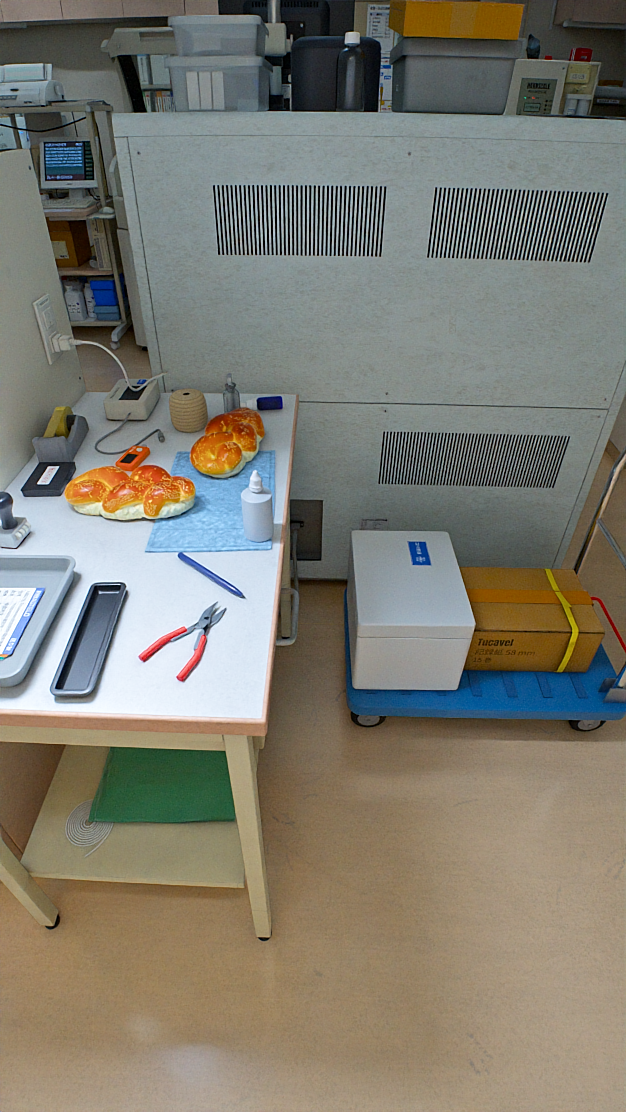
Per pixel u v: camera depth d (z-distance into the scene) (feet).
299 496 5.561
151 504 2.890
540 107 10.963
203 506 3.077
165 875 3.382
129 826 3.614
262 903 3.288
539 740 4.931
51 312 3.640
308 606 6.238
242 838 2.740
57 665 2.226
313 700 5.264
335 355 4.665
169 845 3.523
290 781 4.633
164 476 2.983
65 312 3.912
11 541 2.761
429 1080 3.158
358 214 4.014
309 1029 3.351
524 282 4.254
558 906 3.886
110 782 3.806
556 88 10.755
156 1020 3.377
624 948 3.674
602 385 4.743
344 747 4.881
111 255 12.093
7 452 3.235
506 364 4.662
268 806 4.466
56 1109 3.037
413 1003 3.454
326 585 6.507
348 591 5.295
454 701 4.607
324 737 4.958
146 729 2.080
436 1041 3.302
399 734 4.983
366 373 4.754
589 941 3.712
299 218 4.034
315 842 4.246
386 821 4.373
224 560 2.739
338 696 5.301
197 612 2.462
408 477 5.396
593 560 6.877
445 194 3.908
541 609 4.689
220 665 2.233
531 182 3.837
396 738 4.951
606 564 6.819
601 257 4.119
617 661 5.630
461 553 5.949
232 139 3.740
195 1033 3.330
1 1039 3.280
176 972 3.580
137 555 2.766
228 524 2.949
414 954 3.667
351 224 4.048
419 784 4.614
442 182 3.860
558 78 10.653
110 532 2.911
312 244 4.141
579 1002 3.444
